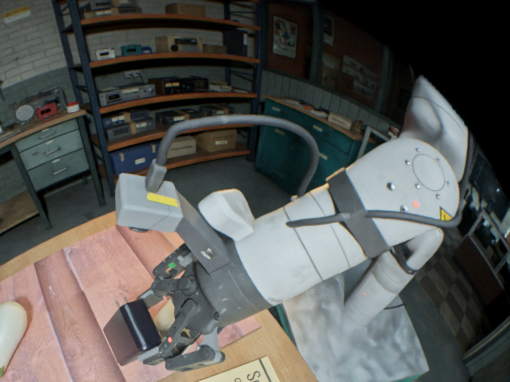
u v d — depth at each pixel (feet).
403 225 0.336
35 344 1.636
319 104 4.008
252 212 5.778
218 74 4.912
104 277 1.805
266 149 5.665
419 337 3.984
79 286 1.795
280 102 3.984
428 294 4.416
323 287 1.863
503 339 1.855
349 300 1.684
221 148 6.561
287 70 4.744
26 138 3.880
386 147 0.274
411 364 1.499
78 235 2.047
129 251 1.890
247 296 0.667
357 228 0.410
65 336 1.636
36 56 2.927
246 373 1.418
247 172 6.690
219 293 0.698
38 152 4.310
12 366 1.587
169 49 3.178
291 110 3.984
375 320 1.697
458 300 4.228
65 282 1.826
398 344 1.586
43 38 2.475
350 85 4.474
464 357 3.435
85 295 1.755
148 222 0.454
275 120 0.290
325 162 4.261
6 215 5.777
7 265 2.009
